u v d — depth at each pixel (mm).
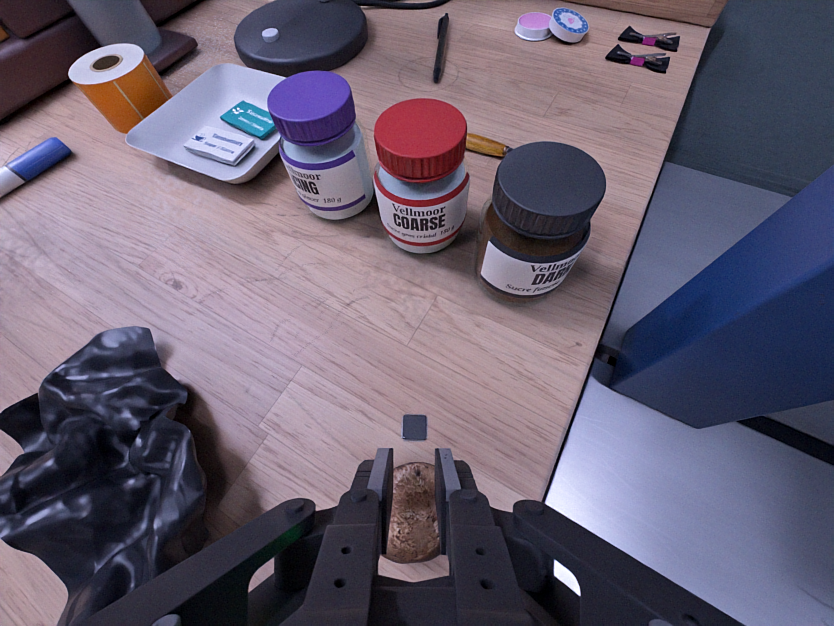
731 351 211
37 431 210
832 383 192
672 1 384
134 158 335
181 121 342
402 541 153
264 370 227
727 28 412
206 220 292
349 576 69
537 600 92
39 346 245
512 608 61
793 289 161
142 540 176
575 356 220
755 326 188
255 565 82
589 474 295
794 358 192
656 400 300
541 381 214
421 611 67
